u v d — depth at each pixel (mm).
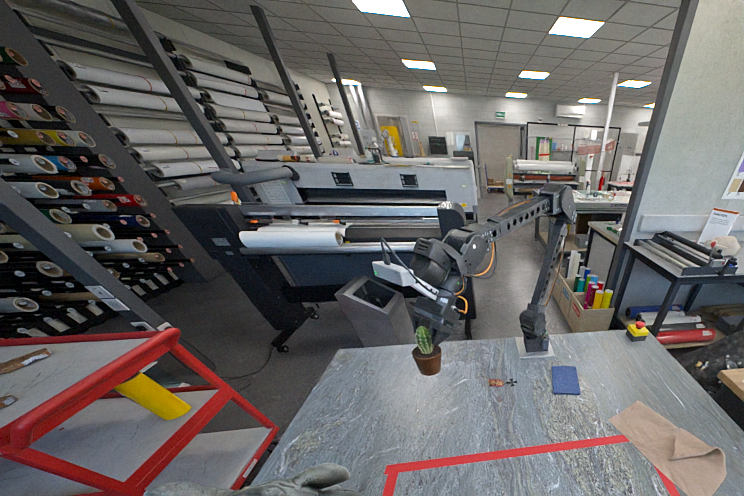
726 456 716
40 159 1969
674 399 875
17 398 771
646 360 1034
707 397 888
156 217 2867
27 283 2180
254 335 2502
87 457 961
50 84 2221
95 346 966
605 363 1010
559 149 8755
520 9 2797
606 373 965
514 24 3149
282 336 2284
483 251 548
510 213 626
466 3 2726
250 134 4197
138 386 984
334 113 6953
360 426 749
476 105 7807
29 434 673
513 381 915
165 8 3146
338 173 2790
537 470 666
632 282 2577
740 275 1736
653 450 719
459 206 2071
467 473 653
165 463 986
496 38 3584
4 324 2043
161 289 3036
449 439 726
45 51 2211
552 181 6168
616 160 8948
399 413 790
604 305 2448
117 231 2646
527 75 5328
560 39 3520
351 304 1799
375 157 2825
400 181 2947
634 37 3344
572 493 624
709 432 776
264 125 4461
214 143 2332
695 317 2484
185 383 1859
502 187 10394
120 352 945
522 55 4204
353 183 2890
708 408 849
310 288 2243
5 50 1849
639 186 1982
